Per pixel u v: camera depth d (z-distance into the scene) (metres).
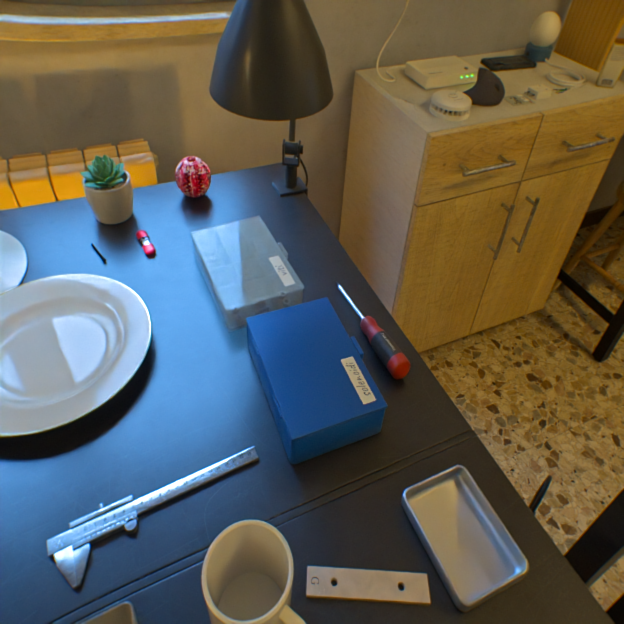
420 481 0.594
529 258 1.656
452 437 0.640
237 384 0.677
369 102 1.395
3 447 0.595
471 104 1.243
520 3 1.565
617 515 0.612
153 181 1.245
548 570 0.534
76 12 1.117
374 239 1.535
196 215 0.946
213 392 0.665
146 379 0.674
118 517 0.539
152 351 0.708
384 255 1.498
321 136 1.524
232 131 1.392
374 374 0.703
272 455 0.606
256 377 0.687
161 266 0.838
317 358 0.649
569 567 0.538
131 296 0.748
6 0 1.106
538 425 1.630
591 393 1.736
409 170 1.283
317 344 0.666
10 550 0.518
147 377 0.676
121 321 0.718
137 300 0.742
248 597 0.492
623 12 1.499
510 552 0.537
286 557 0.440
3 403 0.616
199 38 1.220
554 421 1.645
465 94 1.271
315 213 0.977
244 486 0.577
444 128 1.202
